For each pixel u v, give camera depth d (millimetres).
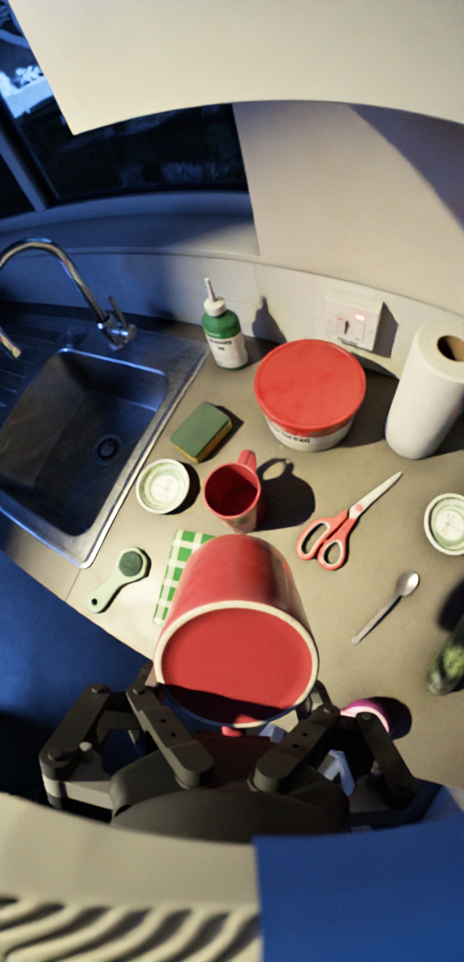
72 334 789
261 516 543
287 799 71
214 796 69
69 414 929
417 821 976
